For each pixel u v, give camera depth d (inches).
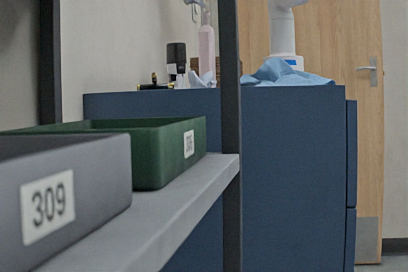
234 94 25.23
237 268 25.84
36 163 8.43
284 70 38.43
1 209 7.33
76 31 33.47
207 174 18.87
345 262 30.55
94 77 36.58
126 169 12.97
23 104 26.78
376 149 105.69
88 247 9.79
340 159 30.15
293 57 55.28
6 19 24.91
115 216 12.46
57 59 28.23
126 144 12.99
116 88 41.08
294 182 31.05
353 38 105.30
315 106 30.35
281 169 31.22
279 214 31.46
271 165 31.38
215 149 32.29
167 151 16.65
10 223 7.57
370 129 105.77
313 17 107.43
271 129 31.22
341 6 105.45
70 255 9.27
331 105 30.07
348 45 105.75
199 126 22.89
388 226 112.38
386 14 108.88
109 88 39.54
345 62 106.24
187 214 13.50
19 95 26.36
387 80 110.11
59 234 9.23
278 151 31.20
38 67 28.40
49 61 27.90
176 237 12.27
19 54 26.30
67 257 9.14
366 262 107.93
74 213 9.89
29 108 27.42
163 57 55.53
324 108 30.20
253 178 31.75
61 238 9.30
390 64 109.61
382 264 106.97
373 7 103.41
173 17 60.24
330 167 30.36
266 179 31.53
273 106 31.07
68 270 8.40
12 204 7.65
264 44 110.95
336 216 30.46
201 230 32.93
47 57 27.91
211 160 23.09
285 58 55.19
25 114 26.99
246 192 31.94
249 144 31.67
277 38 56.15
